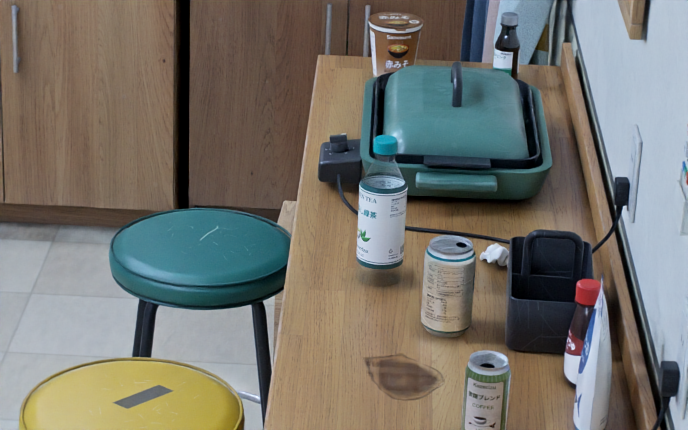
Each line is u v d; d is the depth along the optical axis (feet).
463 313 8.171
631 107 8.888
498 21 11.886
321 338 8.164
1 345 14.293
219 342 14.478
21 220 16.330
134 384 9.462
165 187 15.991
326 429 7.461
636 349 7.866
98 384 9.449
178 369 9.629
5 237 16.058
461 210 9.486
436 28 15.545
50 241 16.021
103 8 15.393
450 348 8.128
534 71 11.451
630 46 9.033
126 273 10.756
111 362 9.682
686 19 7.399
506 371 7.289
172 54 15.528
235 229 11.223
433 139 9.504
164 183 15.977
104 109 15.734
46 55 15.565
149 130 15.794
